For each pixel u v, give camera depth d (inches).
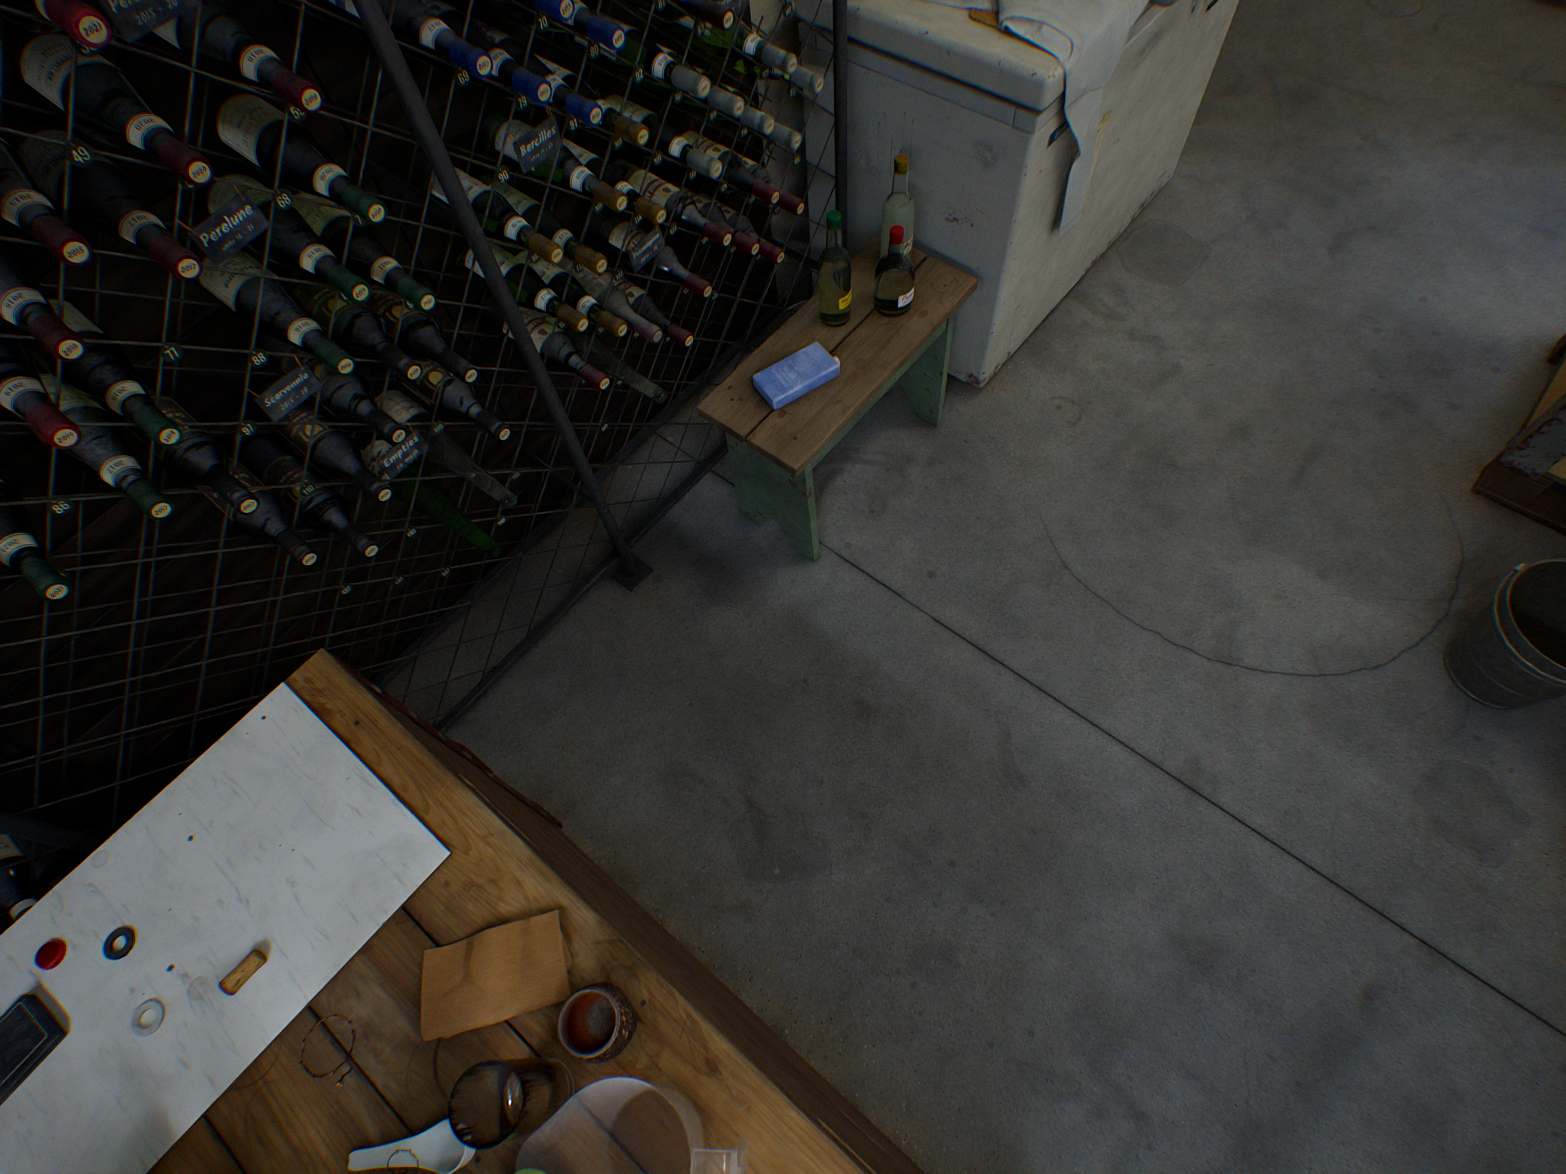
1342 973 62.22
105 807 61.73
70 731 56.17
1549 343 86.56
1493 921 62.98
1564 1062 58.66
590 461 83.90
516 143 46.79
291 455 54.33
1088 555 79.70
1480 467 80.62
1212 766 69.83
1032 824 68.87
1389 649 73.16
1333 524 79.11
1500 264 91.86
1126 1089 60.01
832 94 72.44
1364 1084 59.01
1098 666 74.60
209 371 48.83
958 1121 59.95
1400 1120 57.91
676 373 86.95
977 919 65.92
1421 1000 61.04
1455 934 62.79
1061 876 66.87
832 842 69.50
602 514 72.36
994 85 61.81
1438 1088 58.56
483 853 37.36
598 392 78.99
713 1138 31.74
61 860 54.61
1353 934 63.33
